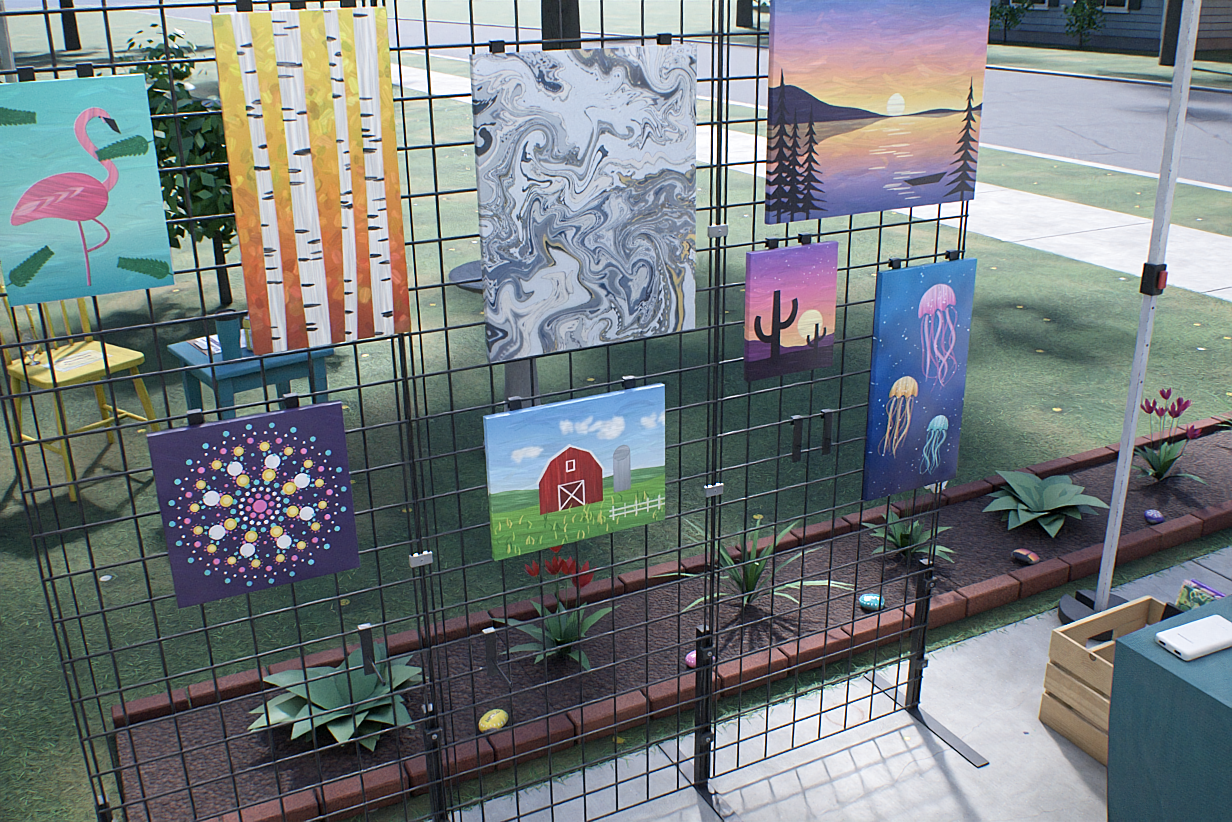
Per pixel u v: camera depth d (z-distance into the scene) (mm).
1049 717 2738
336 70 1674
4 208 1531
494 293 1905
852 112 2114
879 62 2105
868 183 2183
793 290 2185
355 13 1660
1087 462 4101
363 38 1676
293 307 1758
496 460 2011
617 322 2030
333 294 1780
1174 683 1679
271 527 1859
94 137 1554
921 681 2786
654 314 2060
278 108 1654
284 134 1669
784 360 2228
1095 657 2570
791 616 3185
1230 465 4087
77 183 1563
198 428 1753
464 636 3119
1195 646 1715
